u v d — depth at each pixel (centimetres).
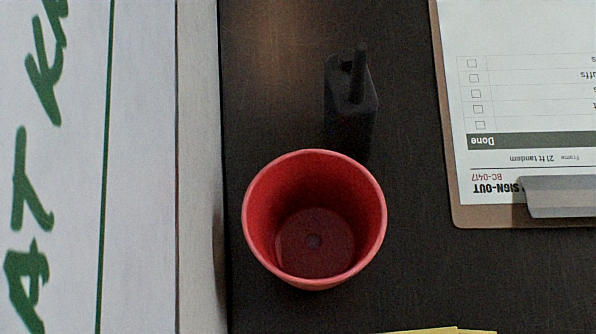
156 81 27.8
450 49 62.2
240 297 53.7
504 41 62.4
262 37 64.0
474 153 57.8
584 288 53.0
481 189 56.4
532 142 58.0
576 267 53.8
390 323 52.4
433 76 61.5
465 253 54.6
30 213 13.8
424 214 56.1
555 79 60.5
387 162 58.1
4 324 12.2
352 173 48.8
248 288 54.0
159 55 28.9
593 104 59.3
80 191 17.0
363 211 50.8
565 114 59.0
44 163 14.8
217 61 62.7
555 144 57.8
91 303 17.1
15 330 12.7
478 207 55.8
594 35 62.3
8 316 12.4
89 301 17.0
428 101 60.5
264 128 59.9
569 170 56.8
